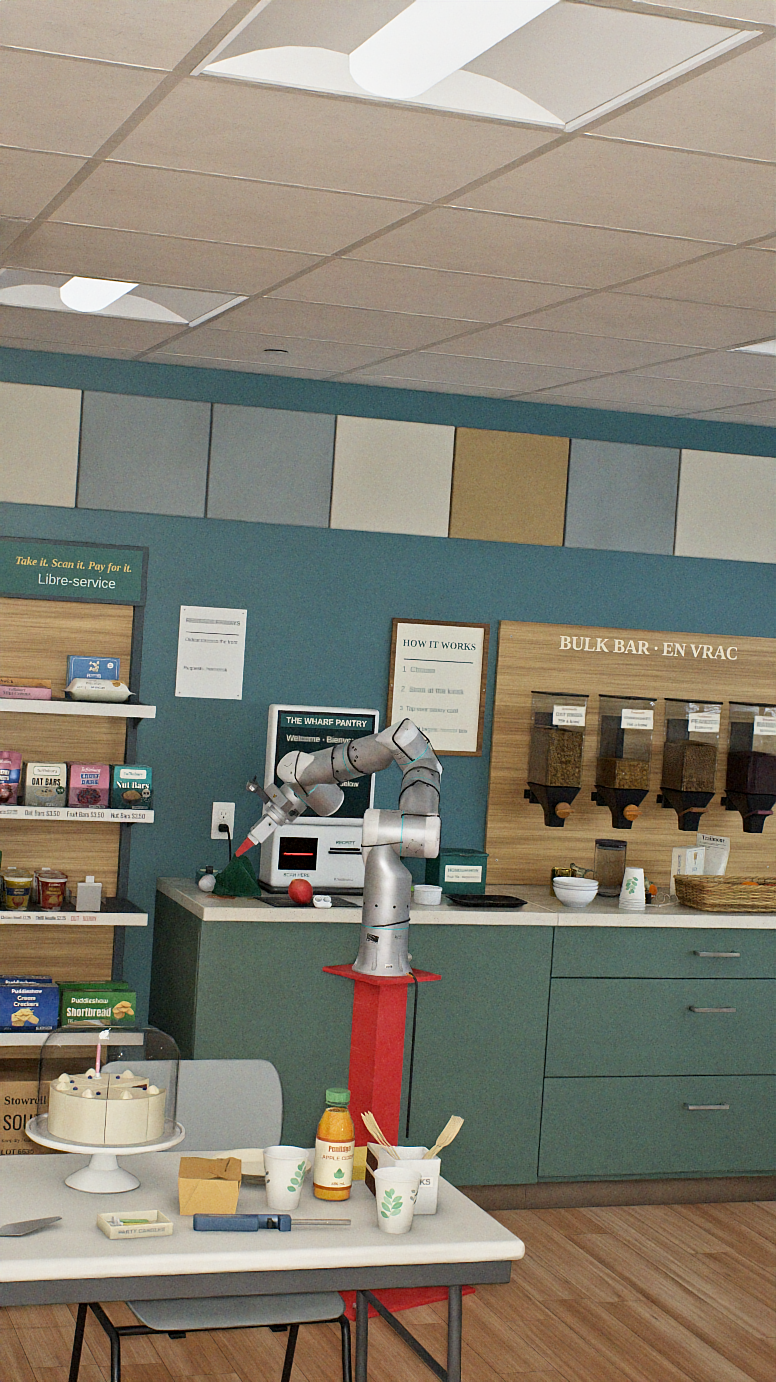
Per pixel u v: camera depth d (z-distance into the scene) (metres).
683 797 6.618
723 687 6.841
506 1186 6.131
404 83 2.851
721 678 6.837
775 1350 5.054
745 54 2.591
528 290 4.468
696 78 2.715
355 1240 3.290
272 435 6.291
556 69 2.864
